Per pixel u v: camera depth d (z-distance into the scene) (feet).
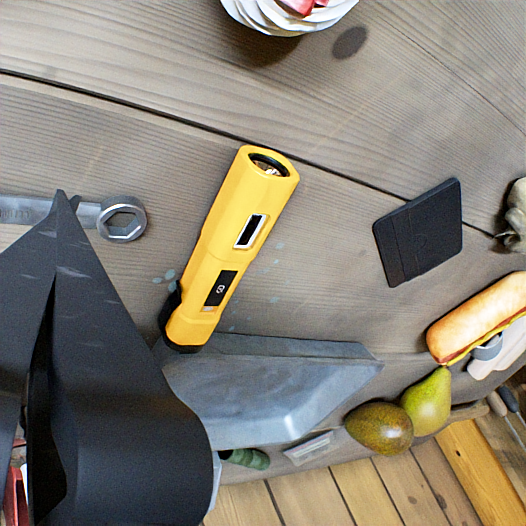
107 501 0.173
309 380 1.612
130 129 0.710
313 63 0.737
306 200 0.972
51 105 0.627
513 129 1.038
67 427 0.189
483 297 1.563
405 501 2.869
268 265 1.084
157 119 0.722
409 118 0.901
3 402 0.167
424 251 1.259
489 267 1.532
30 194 0.721
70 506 0.173
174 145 0.763
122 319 0.269
